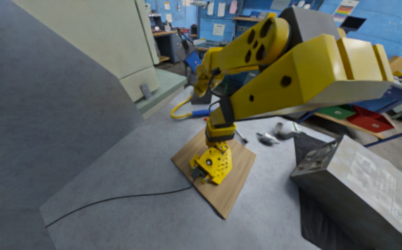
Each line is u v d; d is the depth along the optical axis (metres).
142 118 0.310
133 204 0.183
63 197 0.182
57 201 0.177
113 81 0.198
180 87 0.472
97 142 0.221
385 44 0.887
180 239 0.156
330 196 0.164
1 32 0.082
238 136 0.296
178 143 0.273
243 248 0.151
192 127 0.313
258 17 1.164
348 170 0.155
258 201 0.193
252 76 1.287
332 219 0.173
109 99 0.206
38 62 0.112
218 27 1.600
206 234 0.161
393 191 0.133
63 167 0.182
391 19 0.770
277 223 0.172
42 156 0.150
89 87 0.169
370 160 0.168
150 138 0.280
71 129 0.171
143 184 0.205
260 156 0.256
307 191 0.198
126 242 0.150
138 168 0.226
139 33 0.243
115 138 0.257
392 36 0.829
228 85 2.205
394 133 1.448
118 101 0.224
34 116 0.127
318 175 0.170
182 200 0.190
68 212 0.168
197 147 0.257
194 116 0.346
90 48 0.182
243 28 1.418
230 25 1.505
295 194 0.202
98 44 0.189
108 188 0.197
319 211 0.182
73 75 0.146
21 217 0.137
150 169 0.226
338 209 0.159
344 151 0.179
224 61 0.084
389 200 0.126
